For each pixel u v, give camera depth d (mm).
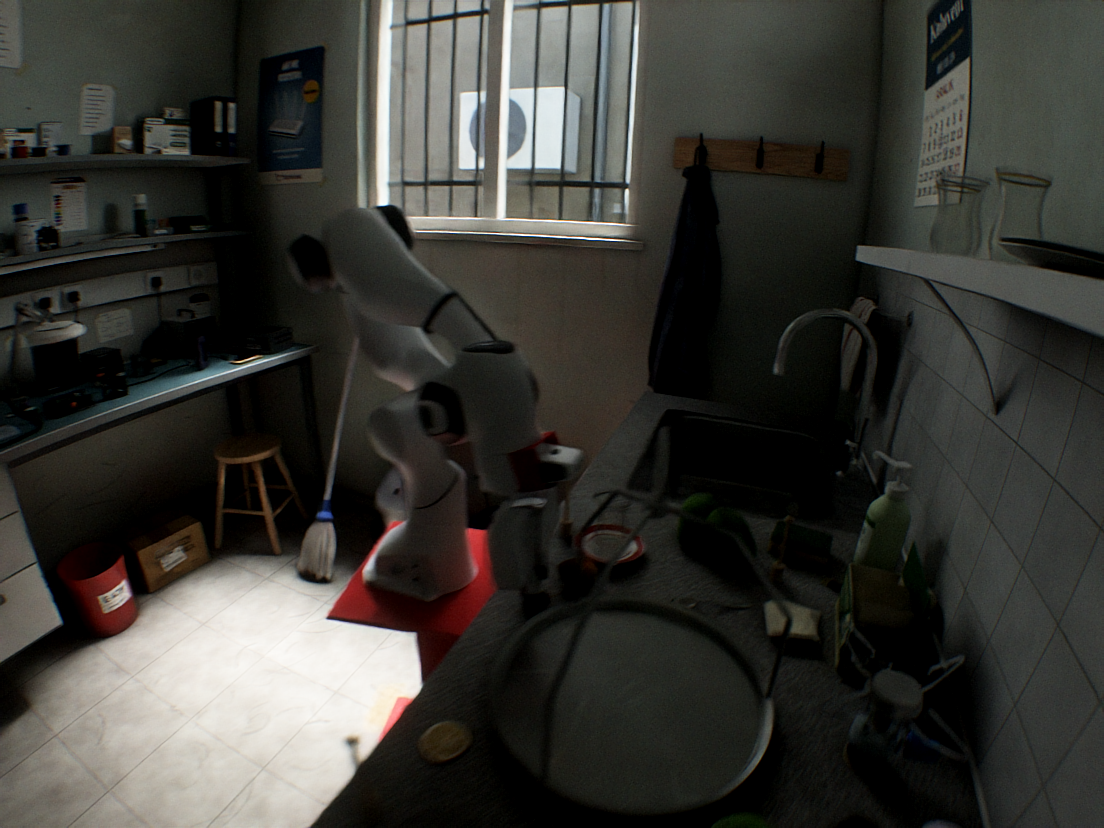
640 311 1885
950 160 810
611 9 3142
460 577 1008
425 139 2131
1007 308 576
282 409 2641
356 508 2627
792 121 1534
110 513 1957
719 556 831
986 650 496
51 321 1239
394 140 4020
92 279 1698
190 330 1959
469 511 2412
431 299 764
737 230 1695
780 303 1718
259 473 2144
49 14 1252
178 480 2292
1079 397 402
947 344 781
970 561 589
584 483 1051
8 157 1237
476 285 2067
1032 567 443
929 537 743
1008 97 565
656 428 1344
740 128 1593
